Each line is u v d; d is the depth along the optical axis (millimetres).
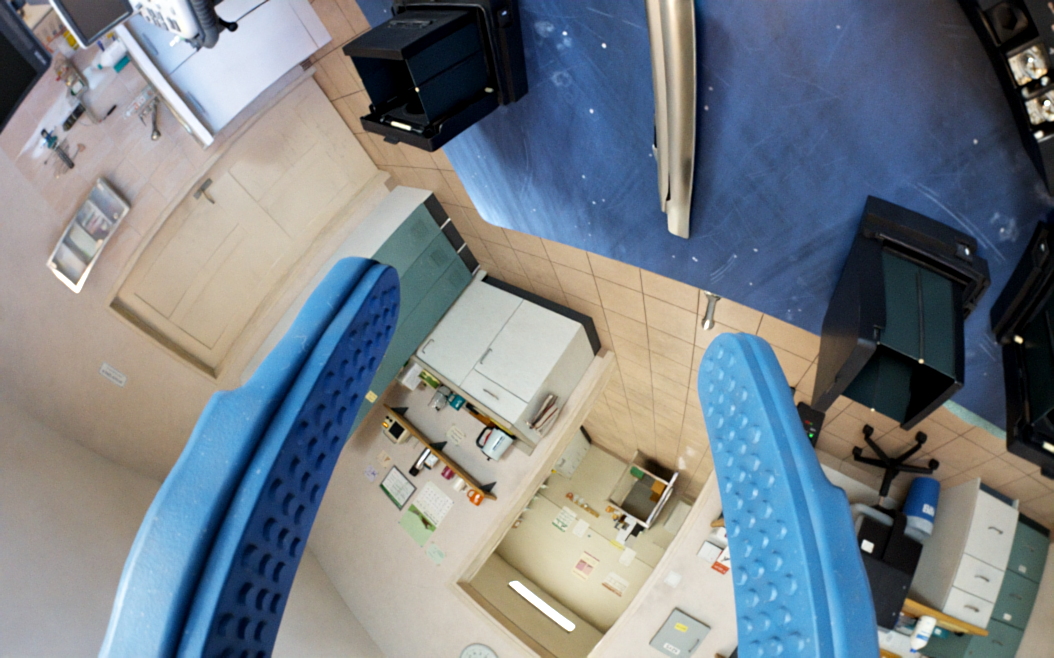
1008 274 77
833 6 78
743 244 235
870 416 1206
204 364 1905
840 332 148
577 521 6158
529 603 4655
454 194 2148
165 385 1637
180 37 489
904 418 135
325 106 1971
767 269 236
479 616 1945
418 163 2073
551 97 235
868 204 132
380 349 66
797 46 107
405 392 3162
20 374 732
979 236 87
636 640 1589
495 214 436
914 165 101
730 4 112
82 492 933
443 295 2680
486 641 1842
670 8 121
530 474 2389
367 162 2391
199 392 1850
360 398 57
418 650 1903
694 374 2118
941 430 865
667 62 148
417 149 1935
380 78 217
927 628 553
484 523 2312
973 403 139
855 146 123
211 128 1152
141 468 1542
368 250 2174
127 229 1209
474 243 2595
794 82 123
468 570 2198
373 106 228
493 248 2470
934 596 658
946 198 95
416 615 2062
